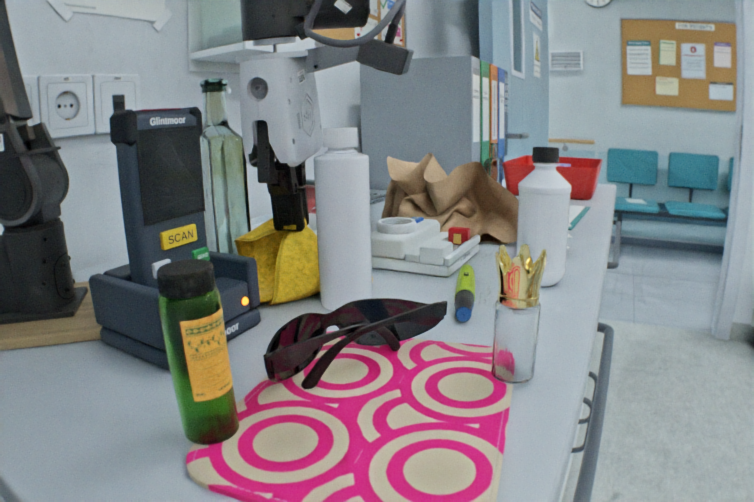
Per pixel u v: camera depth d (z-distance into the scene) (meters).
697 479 1.272
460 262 0.570
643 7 3.594
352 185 0.423
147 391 0.308
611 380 1.937
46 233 0.394
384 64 0.404
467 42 1.999
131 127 0.321
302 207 0.482
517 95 1.770
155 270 0.352
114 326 0.355
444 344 0.373
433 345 0.372
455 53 1.874
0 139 0.346
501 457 0.238
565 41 3.981
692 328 2.362
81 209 0.606
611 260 3.663
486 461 0.236
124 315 0.343
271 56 0.402
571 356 0.351
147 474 0.225
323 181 0.424
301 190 0.487
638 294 2.913
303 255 0.476
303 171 0.489
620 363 2.074
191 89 0.762
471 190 0.749
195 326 0.232
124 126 0.320
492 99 1.224
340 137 0.420
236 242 0.487
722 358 2.007
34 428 0.251
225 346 0.251
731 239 2.113
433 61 1.085
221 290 0.379
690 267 3.403
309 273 0.473
